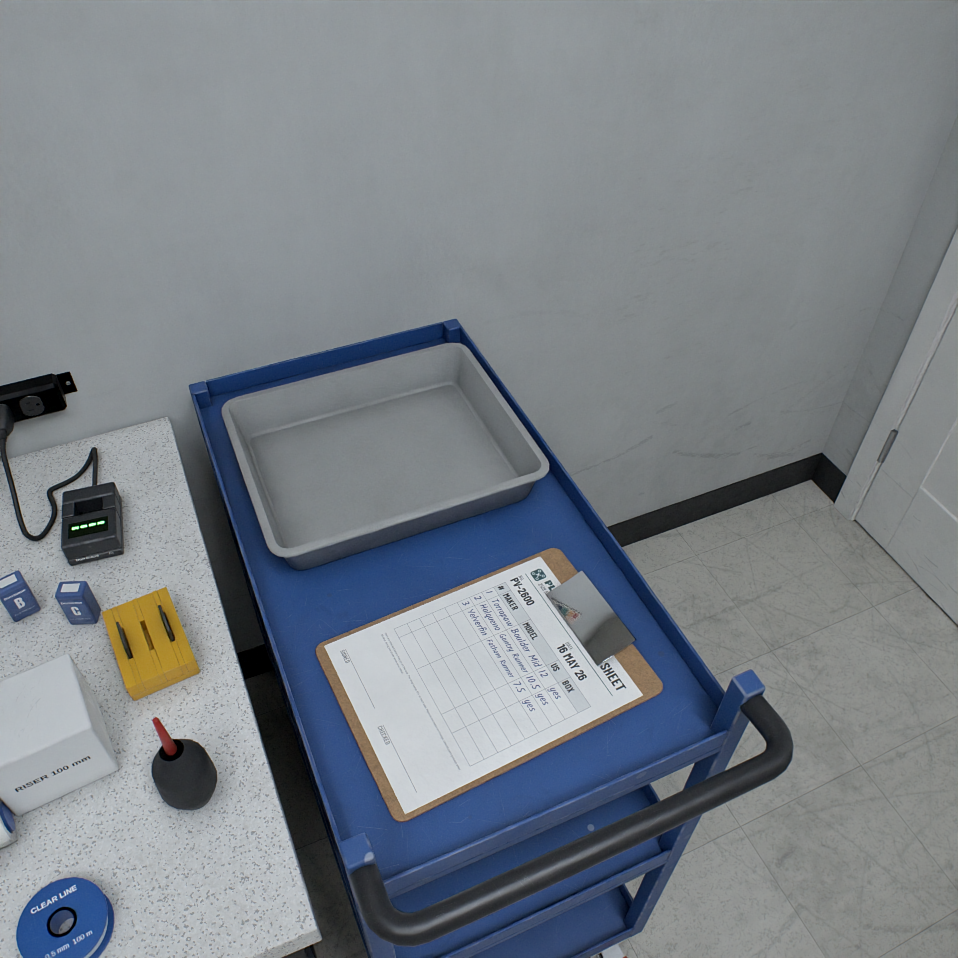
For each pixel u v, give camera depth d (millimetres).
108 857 838
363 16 1036
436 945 1024
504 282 1412
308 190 1161
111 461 1232
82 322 1151
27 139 970
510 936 1038
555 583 1012
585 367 1633
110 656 1003
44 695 853
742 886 1554
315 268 1247
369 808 821
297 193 1157
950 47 1465
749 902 1533
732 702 827
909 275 1807
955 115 1587
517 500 1100
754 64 1322
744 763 758
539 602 992
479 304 1421
